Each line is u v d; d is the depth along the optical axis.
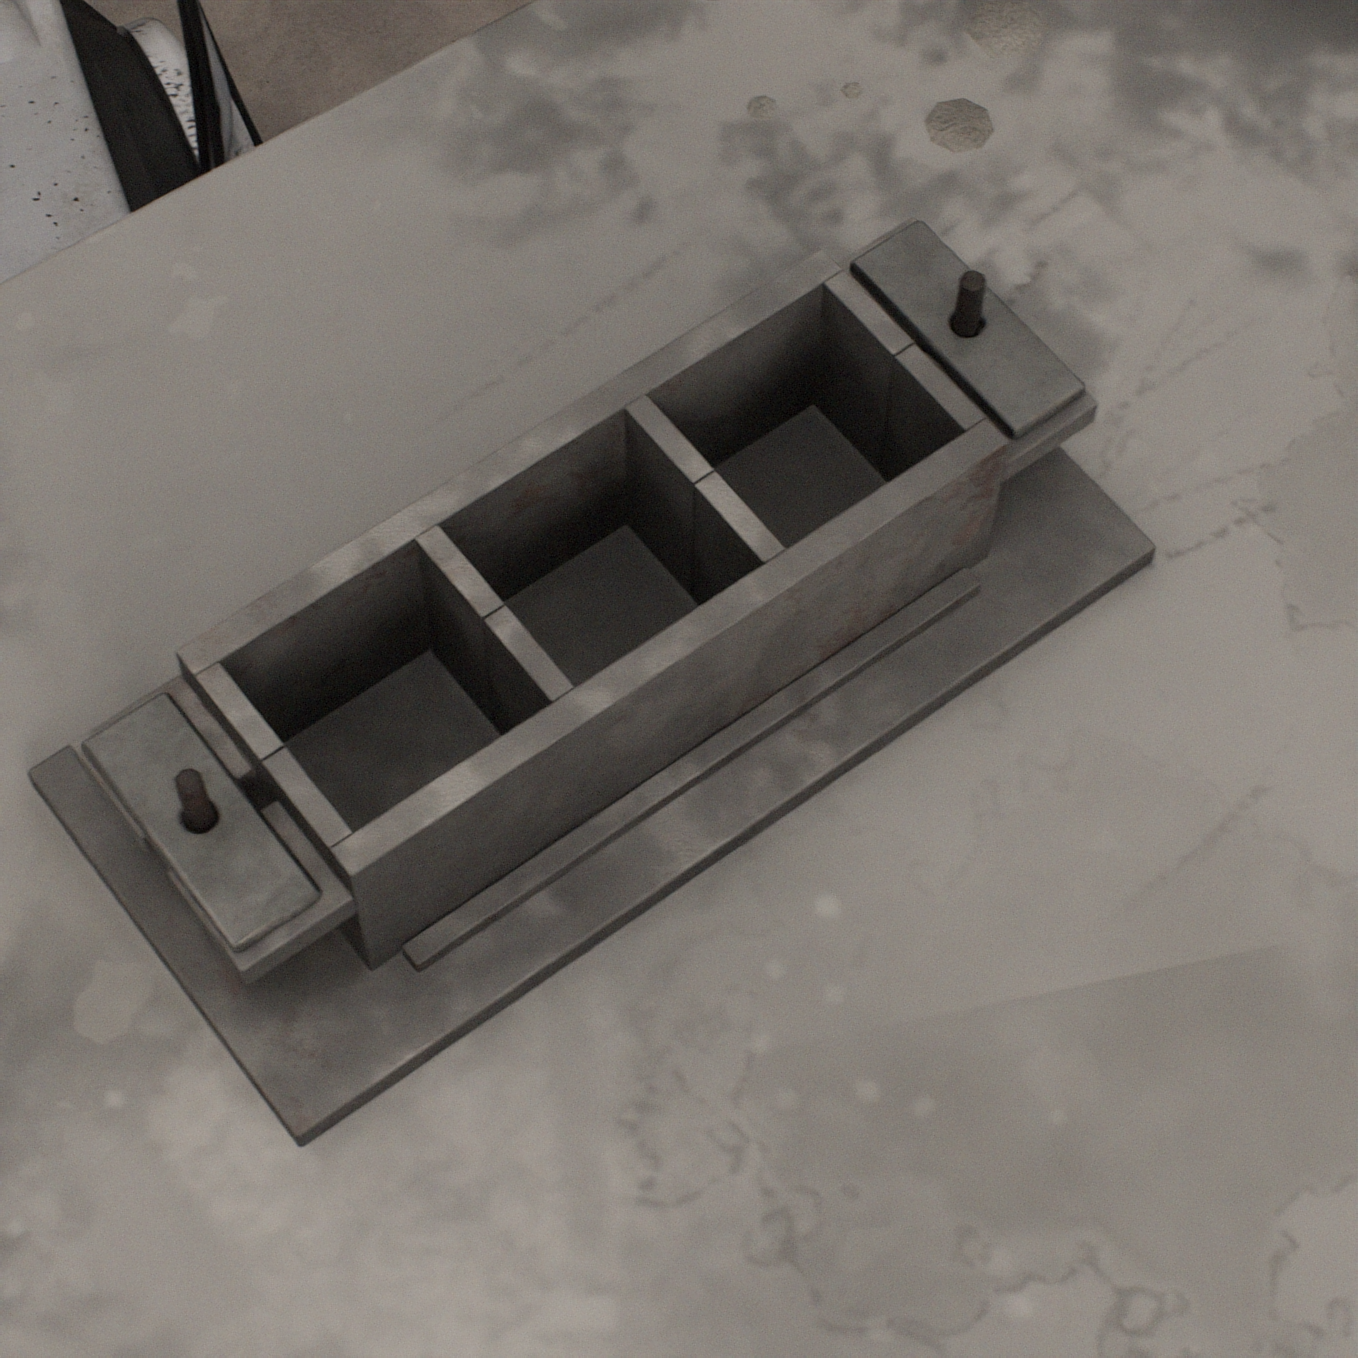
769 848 0.685
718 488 0.663
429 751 0.688
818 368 0.719
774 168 0.778
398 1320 0.632
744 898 0.679
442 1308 0.634
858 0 0.806
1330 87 0.792
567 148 0.781
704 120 0.786
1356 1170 0.649
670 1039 0.663
